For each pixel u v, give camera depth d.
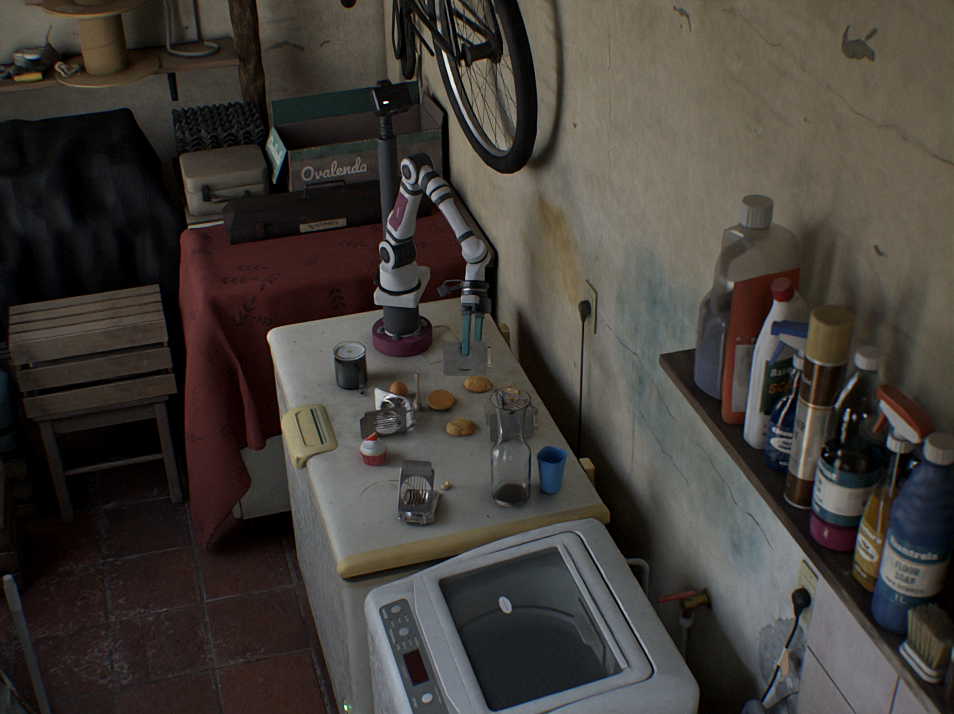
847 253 2.007
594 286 3.199
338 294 3.928
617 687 2.443
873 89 1.859
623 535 3.306
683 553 2.913
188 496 4.533
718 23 2.301
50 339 4.025
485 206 4.085
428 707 2.495
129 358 4.138
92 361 4.106
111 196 4.263
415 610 2.716
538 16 3.263
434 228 4.158
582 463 3.169
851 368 2.054
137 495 4.543
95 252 4.263
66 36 4.681
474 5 3.816
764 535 2.478
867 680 2.149
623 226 2.934
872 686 2.135
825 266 2.080
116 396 4.196
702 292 2.570
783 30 2.081
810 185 2.083
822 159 2.032
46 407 4.145
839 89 1.948
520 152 3.302
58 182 4.172
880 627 1.721
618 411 3.182
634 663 2.483
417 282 3.535
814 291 2.129
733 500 2.593
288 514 4.340
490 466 3.157
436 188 3.202
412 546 2.910
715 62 2.340
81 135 4.276
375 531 2.959
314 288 3.892
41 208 4.176
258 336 3.927
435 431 3.285
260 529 4.340
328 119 4.453
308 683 3.775
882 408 1.673
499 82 3.700
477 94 3.952
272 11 4.866
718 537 2.701
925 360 1.847
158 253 4.330
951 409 1.804
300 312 3.920
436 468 3.154
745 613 2.629
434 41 3.534
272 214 4.093
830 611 2.238
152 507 4.485
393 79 5.021
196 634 3.955
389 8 4.872
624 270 2.976
